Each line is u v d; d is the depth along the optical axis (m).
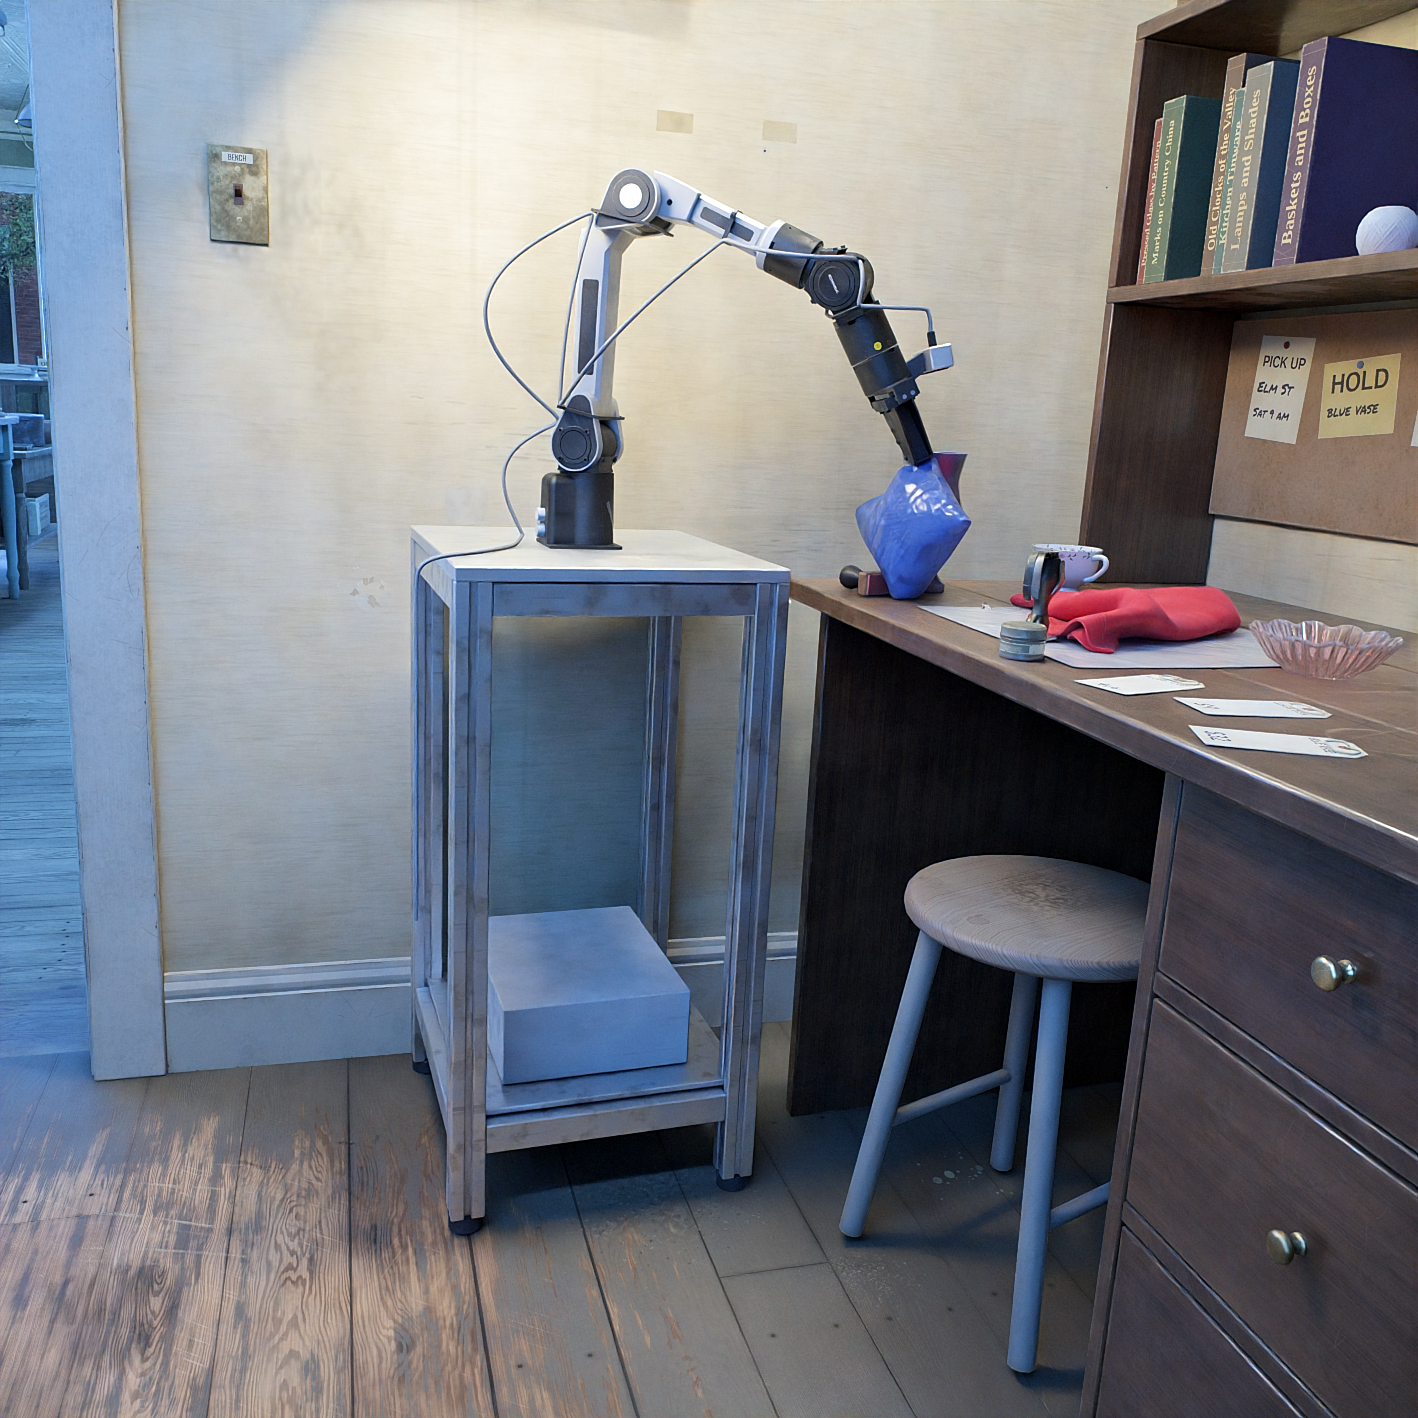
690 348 1.827
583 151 1.728
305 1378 1.293
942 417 1.954
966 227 1.896
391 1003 1.915
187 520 1.699
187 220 1.619
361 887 1.876
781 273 1.450
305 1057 1.898
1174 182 1.592
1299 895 0.844
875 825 1.748
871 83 1.810
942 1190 1.664
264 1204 1.564
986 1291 1.475
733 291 1.825
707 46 1.740
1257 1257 0.887
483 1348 1.346
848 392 1.905
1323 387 1.590
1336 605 1.593
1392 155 1.410
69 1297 1.389
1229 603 1.366
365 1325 1.370
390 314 1.709
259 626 1.754
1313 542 1.630
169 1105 1.766
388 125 1.656
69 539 1.648
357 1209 1.563
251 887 1.833
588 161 1.732
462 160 1.690
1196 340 1.740
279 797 1.815
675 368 1.827
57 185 1.555
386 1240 1.509
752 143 1.785
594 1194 1.617
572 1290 1.441
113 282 1.595
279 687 1.780
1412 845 0.704
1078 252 1.952
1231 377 1.754
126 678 1.705
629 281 1.783
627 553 1.537
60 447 1.621
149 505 1.683
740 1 1.738
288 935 1.863
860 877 1.760
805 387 1.885
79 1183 1.585
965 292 1.918
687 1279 1.469
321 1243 1.498
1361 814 0.744
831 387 1.896
